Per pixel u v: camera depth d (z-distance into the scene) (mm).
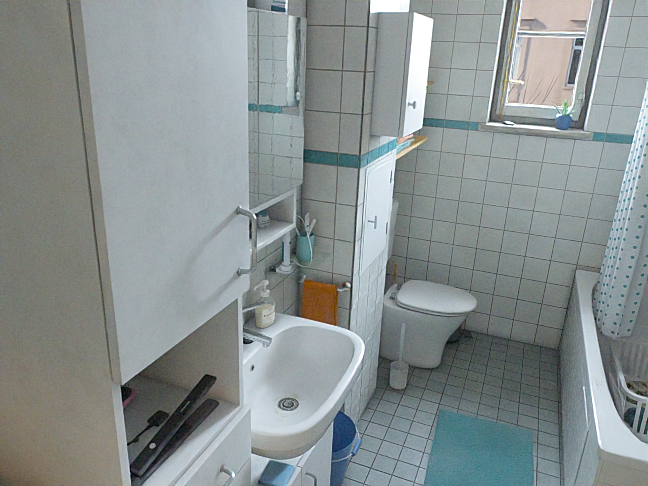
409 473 2330
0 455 961
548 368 3174
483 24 2977
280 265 1897
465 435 2565
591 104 2893
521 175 3144
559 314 3308
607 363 2976
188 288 890
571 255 3172
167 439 1016
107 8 632
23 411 889
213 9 827
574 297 3077
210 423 1132
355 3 1798
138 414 1151
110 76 654
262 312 1767
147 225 765
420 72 2069
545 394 2925
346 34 1842
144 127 726
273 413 1586
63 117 656
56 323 784
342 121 1944
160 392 1227
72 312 762
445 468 2354
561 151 3021
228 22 871
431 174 3352
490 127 3099
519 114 3162
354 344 1721
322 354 1819
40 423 880
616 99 2840
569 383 2674
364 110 1905
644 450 1701
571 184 3054
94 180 670
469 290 3488
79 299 747
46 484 931
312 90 1952
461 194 3316
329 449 1963
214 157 898
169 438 1021
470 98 3123
